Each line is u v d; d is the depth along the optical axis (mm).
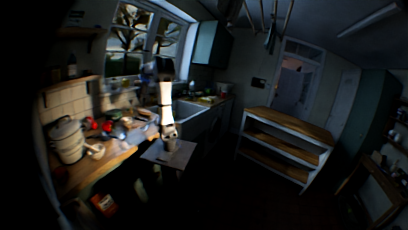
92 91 495
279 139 1778
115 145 466
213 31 1488
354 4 441
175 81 1604
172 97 1548
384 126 1018
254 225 1016
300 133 1353
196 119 1179
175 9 966
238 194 1396
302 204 1327
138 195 597
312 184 1720
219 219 1026
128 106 914
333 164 1755
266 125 1887
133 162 553
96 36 327
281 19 1406
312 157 1445
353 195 1375
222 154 2121
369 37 743
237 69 2455
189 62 1683
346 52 1537
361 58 1390
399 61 614
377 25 463
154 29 976
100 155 336
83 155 284
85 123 416
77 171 209
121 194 844
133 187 568
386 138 1016
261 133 1850
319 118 2395
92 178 256
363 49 1090
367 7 358
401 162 649
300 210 1232
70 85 285
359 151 1242
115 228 485
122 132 585
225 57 2228
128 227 569
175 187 636
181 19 1276
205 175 1581
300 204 1328
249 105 2657
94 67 448
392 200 434
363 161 1141
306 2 798
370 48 936
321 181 1803
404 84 683
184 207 787
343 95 1881
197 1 1142
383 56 850
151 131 699
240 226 987
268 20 1558
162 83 461
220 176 1629
